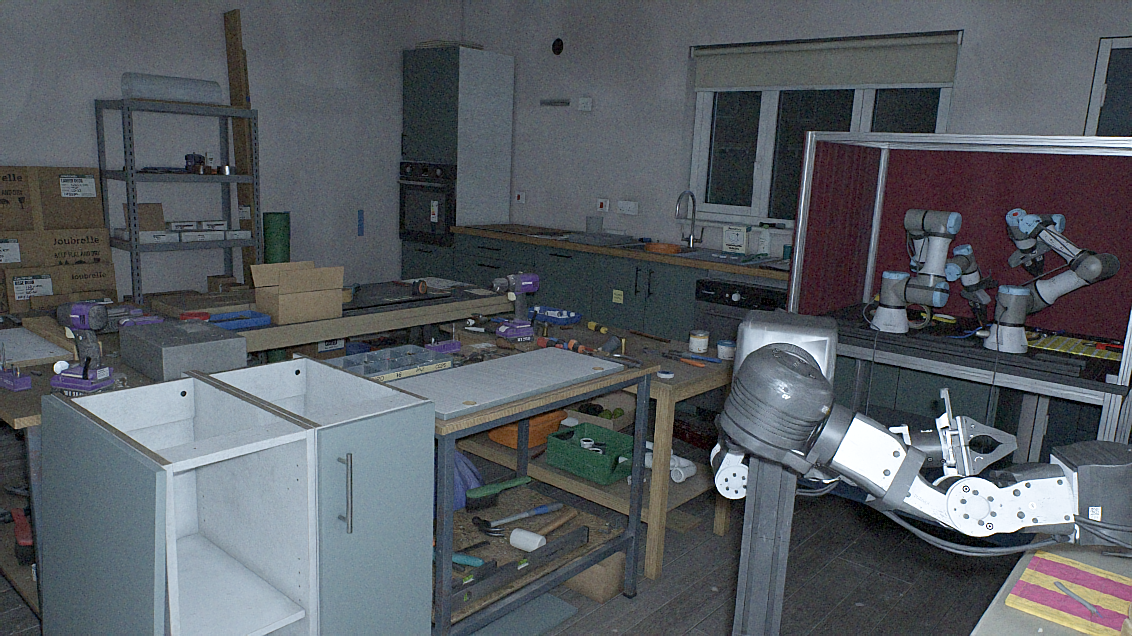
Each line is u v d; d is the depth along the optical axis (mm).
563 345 2680
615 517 3259
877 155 3496
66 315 1842
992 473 870
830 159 3109
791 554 3019
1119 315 3053
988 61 3904
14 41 4078
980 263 3343
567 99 5641
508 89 5914
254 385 2039
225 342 2092
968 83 3973
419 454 1816
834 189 3194
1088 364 2619
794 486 1026
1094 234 3071
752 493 1046
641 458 2566
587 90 5528
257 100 5099
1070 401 3866
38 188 4214
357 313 3085
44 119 4234
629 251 4692
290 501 1678
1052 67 3734
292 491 1668
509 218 6166
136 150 4603
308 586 1671
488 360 2484
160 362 1995
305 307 2910
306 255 5548
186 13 4687
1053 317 3188
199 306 2910
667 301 4606
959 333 3032
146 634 1430
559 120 5724
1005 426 3752
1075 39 3663
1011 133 3876
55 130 4281
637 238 5399
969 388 3596
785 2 4535
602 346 3092
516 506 2754
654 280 4648
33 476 1796
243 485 1810
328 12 5371
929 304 2727
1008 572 2964
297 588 1703
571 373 2298
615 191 5473
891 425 3222
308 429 1605
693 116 5143
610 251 4783
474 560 2329
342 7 5443
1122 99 3593
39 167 4213
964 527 807
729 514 3147
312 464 1625
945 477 877
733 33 4765
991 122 3927
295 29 5214
